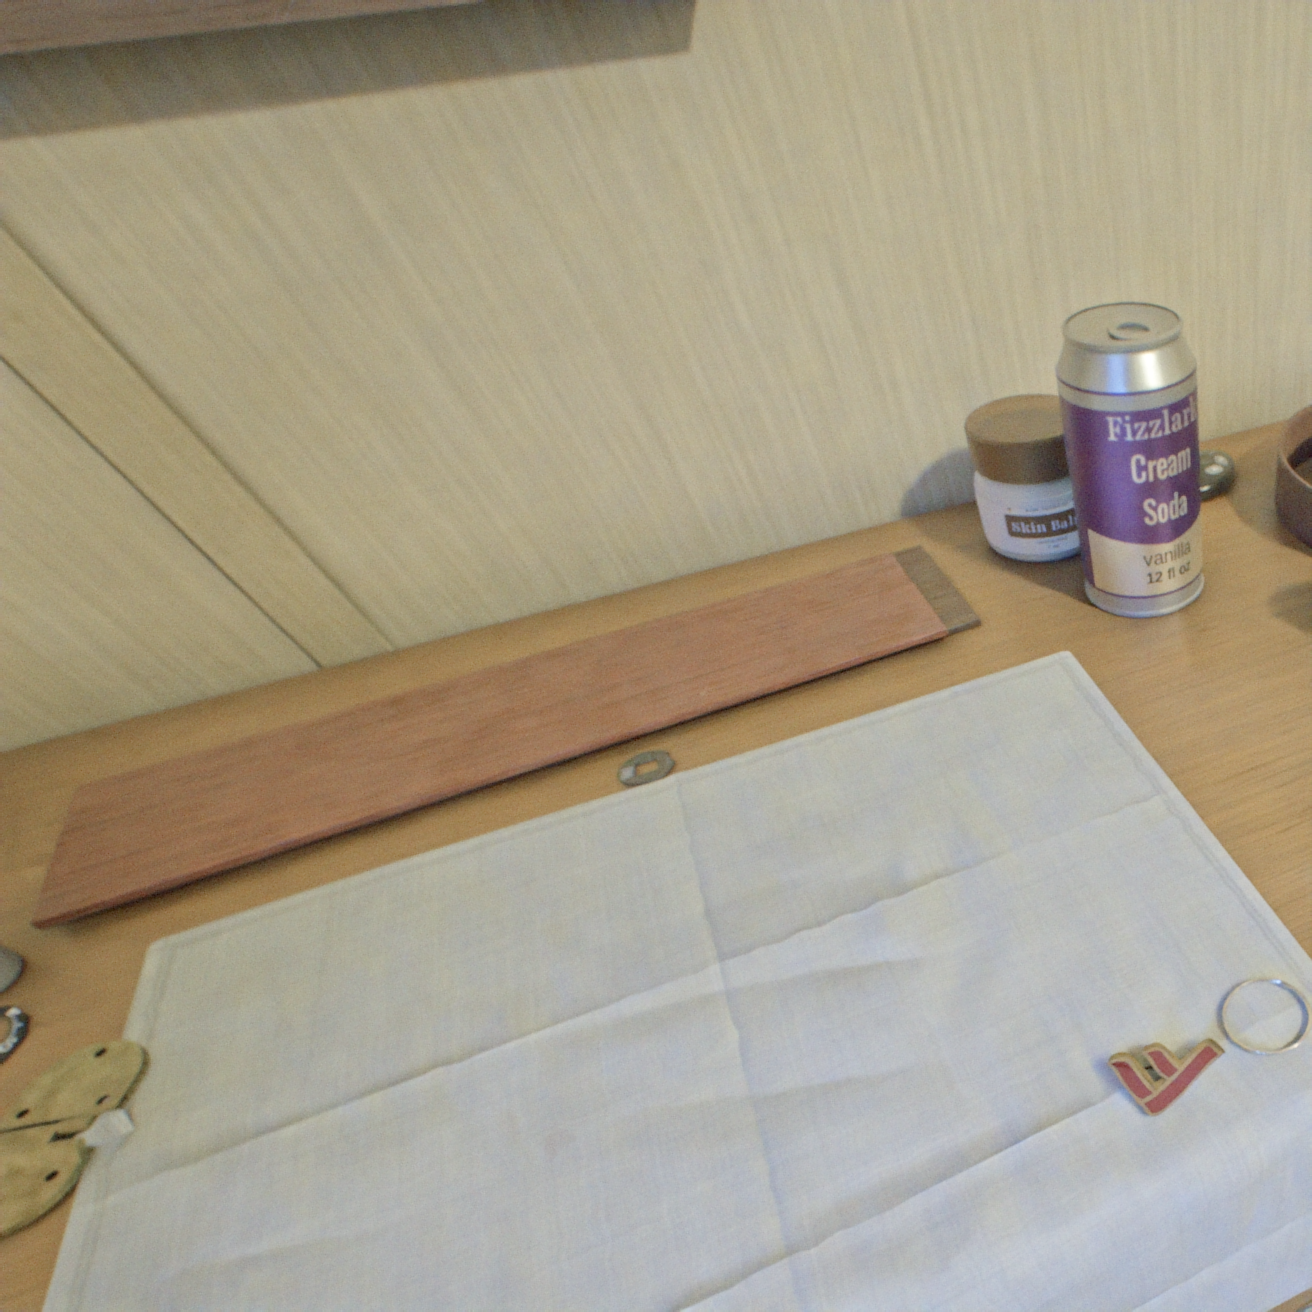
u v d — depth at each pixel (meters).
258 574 0.397
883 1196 0.251
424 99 0.327
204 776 0.365
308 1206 0.254
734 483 0.466
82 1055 0.286
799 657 0.408
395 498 0.405
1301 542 0.477
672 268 0.394
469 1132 0.268
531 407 0.405
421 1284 0.239
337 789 0.357
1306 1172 0.287
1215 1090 0.269
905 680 0.410
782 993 0.297
